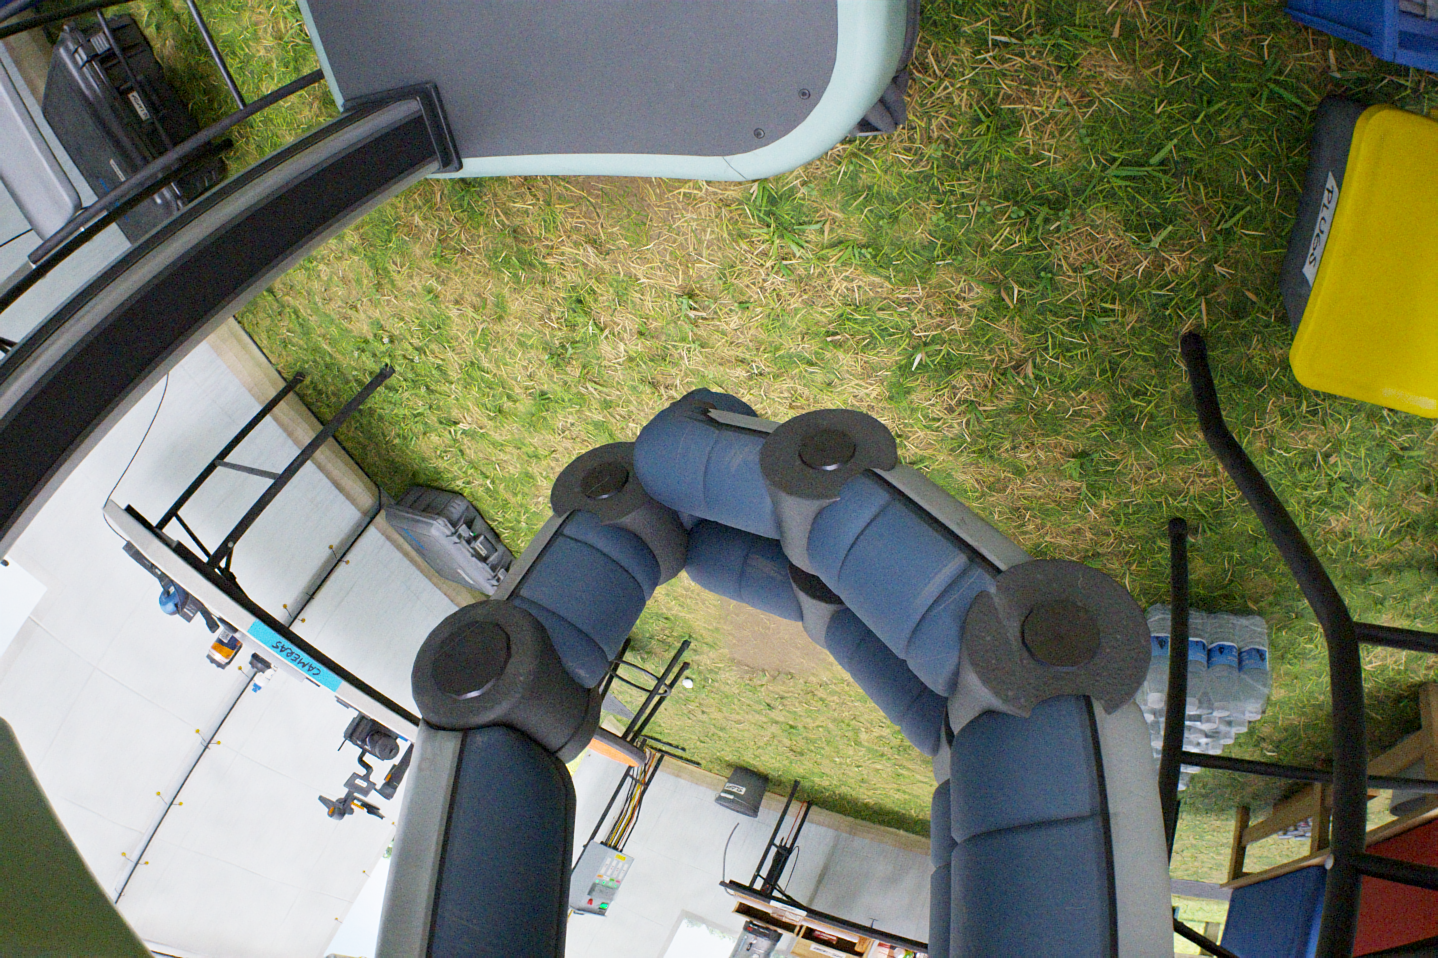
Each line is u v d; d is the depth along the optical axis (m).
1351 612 0.699
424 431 1.630
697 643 2.044
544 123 0.450
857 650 0.080
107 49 0.646
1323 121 0.293
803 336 0.859
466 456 1.640
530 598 0.081
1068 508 0.868
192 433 1.556
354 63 0.444
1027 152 0.512
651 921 3.477
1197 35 0.321
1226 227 0.444
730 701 2.447
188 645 1.605
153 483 1.464
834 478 0.067
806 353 0.883
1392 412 0.456
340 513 2.090
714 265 0.820
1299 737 1.018
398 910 0.054
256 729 1.835
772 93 0.364
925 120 0.536
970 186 0.575
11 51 0.693
